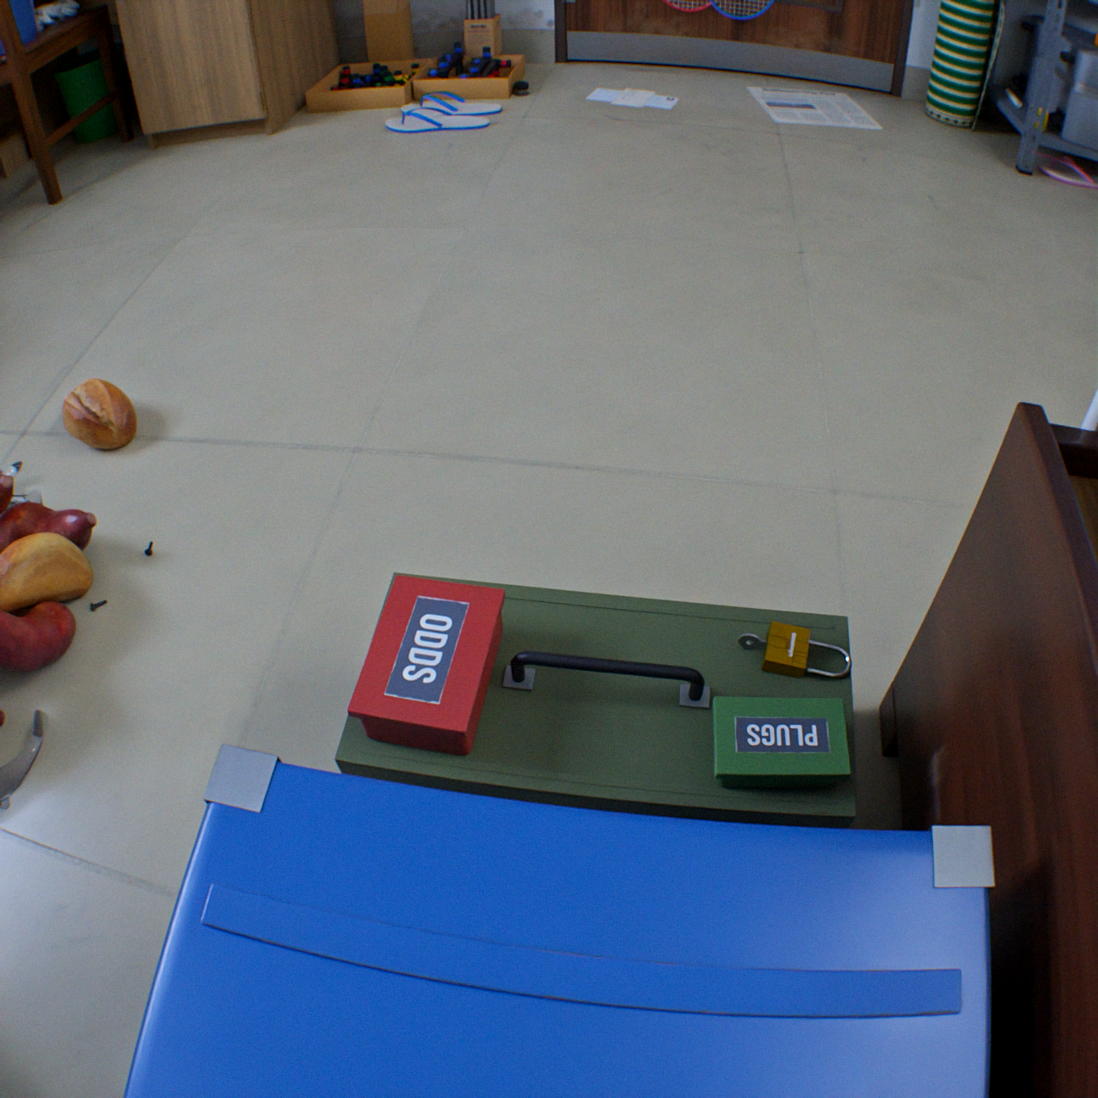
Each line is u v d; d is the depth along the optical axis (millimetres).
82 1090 552
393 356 1220
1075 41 1545
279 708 838
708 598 923
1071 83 1559
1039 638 464
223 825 403
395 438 1101
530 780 628
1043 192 1693
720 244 1427
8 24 1359
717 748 609
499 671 693
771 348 1220
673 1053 329
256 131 1907
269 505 1027
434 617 668
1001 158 1816
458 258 1403
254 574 954
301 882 384
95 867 708
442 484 1043
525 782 627
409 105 1913
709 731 653
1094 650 392
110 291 1417
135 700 839
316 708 838
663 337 1237
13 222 1734
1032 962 384
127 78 2250
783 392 1152
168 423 1141
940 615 665
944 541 971
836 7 1902
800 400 1141
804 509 1007
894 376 1181
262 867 388
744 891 380
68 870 703
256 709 836
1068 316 1319
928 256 1428
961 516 997
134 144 1991
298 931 364
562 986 349
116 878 703
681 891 382
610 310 1285
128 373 1231
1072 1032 316
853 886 378
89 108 1801
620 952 362
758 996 342
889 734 772
